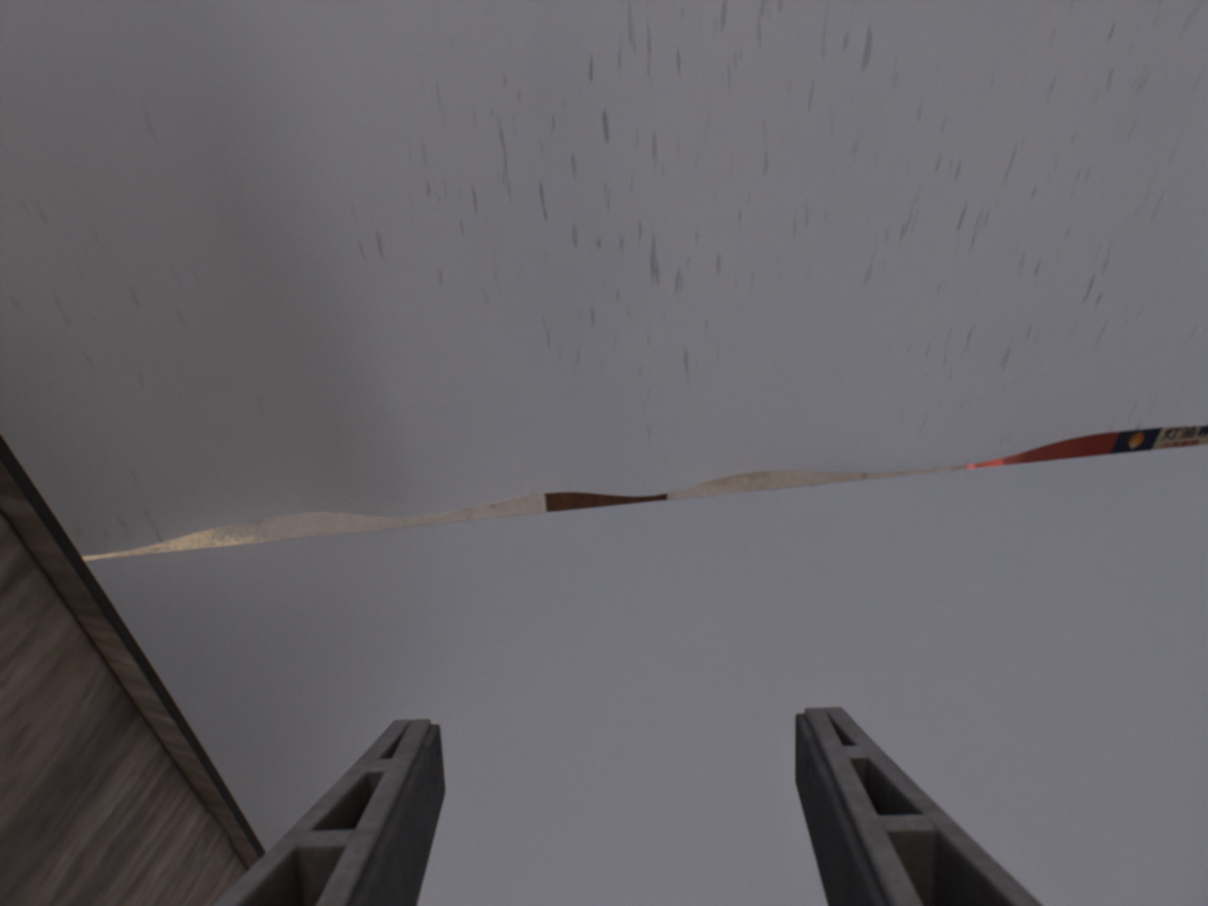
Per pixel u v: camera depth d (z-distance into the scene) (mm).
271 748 412
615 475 492
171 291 402
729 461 502
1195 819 378
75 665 241
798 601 454
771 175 393
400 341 423
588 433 475
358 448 464
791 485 1613
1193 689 416
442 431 462
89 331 406
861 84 366
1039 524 480
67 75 339
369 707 423
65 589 230
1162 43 366
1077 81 369
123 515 473
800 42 357
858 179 393
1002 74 364
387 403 444
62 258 383
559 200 387
